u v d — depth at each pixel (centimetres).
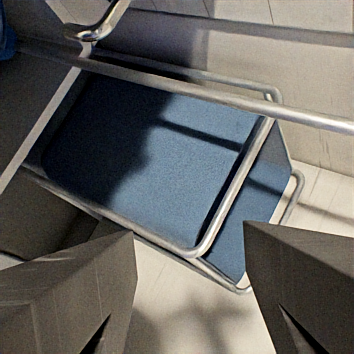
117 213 99.3
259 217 132.0
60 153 118.0
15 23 110.3
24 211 145.3
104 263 5.9
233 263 129.2
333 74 89.3
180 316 135.0
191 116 104.3
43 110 98.4
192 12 92.8
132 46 124.8
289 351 5.6
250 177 139.0
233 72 108.6
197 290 136.2
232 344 125.2
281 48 89.8
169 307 137.7
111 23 55.9
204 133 100.7
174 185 98.0
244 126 96.9
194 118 103.7
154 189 99.7
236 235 132.6
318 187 134.1
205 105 104.1
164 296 140.0
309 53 86.8
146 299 142.2
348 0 69.2
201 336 129.8
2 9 87.1
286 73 97.2
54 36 104.8
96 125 116.7
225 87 118.3
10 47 96.7
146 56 126.1
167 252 141.1
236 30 91.9
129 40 122.3
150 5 98.8
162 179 100.0
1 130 101.4
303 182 132.2
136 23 111.3
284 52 90.6
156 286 142.7
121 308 6.6
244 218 133.9
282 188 132.9
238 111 99.5
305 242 5.2
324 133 114.2
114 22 56.3
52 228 159.0
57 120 125.5
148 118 109.6
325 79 92.1
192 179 96.7
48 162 119.4
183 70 109.1
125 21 113.4
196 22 96.8
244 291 125.3
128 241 7.3
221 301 131.6
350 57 82.1
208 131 100.5
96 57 130.0
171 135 104.3
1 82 109.4
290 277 5.2
